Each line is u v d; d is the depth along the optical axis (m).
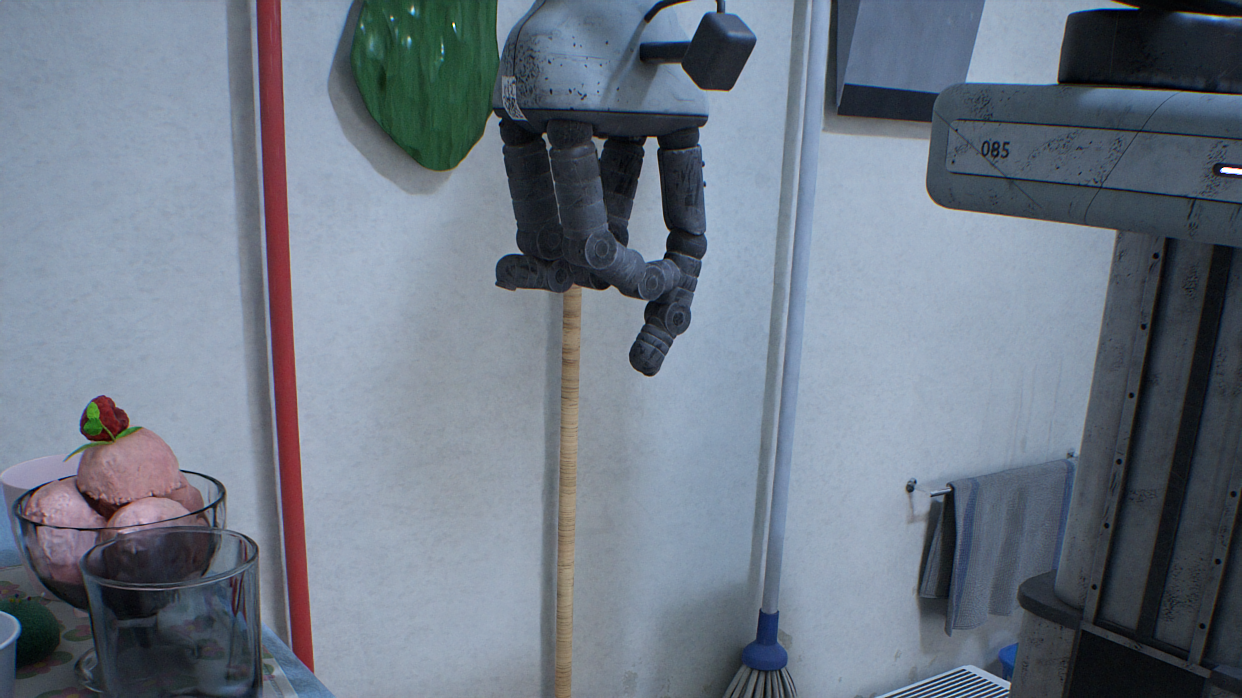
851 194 1.622
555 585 1.560
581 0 0.464
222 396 1.216
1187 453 0.961
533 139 0.503
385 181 1.236
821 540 1.832
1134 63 0.714
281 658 0.677
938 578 1.985
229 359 1.207
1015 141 0.762
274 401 1.251
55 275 1.078
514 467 1.459
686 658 1.749
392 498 1.375
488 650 1.533
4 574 0.775
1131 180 0.704
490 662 1.542
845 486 1.822
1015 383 1.984
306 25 1.129
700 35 0.435
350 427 1.313
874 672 2.029
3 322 1.066
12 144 1.016
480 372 1.385
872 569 1.929
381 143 1.218
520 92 0.476
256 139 1.143
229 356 1.205
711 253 1.519
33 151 1.028
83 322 1.109
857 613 1.946
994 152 0.777
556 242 0.528
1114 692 1.056
